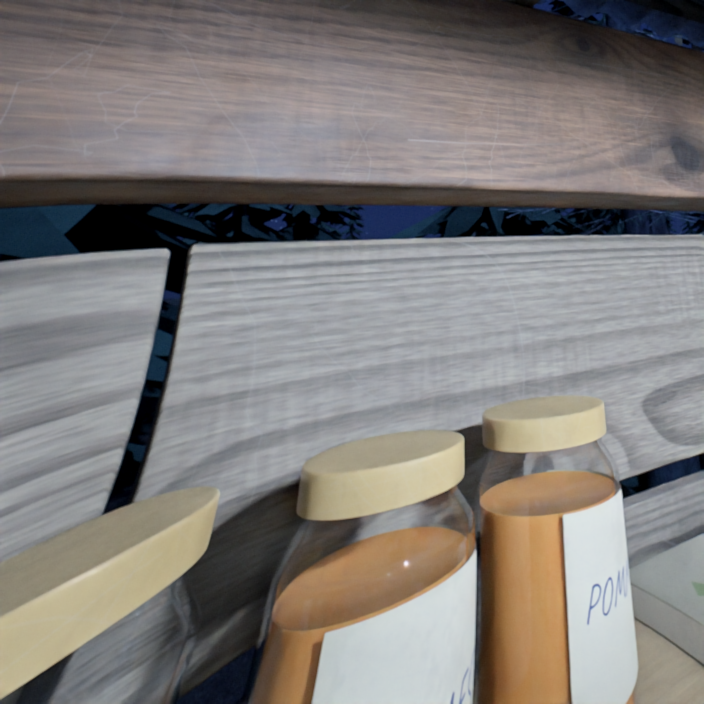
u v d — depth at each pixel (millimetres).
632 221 2582
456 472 284
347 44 353
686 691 356
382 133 350
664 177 484
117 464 317
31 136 262
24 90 265
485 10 422
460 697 262
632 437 497
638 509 482
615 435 487
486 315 450
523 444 328
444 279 438
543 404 370
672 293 571
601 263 529
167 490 324
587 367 490
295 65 331
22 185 266
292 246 384
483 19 418
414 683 247
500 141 398
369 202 397
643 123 488
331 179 326
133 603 227
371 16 367
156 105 288
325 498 262
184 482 327
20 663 214
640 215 2381
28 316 313
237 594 331
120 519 261
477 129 390
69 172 265
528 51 435
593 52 476
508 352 452
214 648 325
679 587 408
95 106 275
